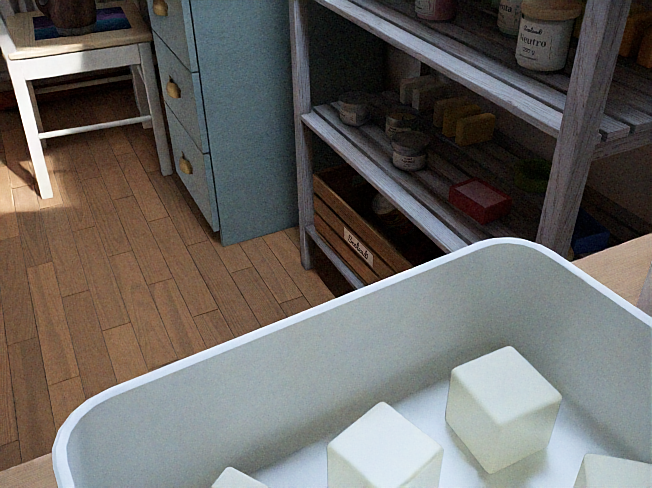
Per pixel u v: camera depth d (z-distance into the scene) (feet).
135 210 6.373
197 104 5.025
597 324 0.620
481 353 0.741
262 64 5.085
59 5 5.869
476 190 3.641
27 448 4.114
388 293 0.623
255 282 5.432
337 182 5.003
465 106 4.370
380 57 5.537
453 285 0.671
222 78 4.998
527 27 2.774
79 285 5.438
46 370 4.657
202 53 4.823
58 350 4.820
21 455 4.074
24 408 4.378
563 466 0.622
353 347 0.638
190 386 0.549
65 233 6.068
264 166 5.592
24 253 5.821
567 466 0.622
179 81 5.321
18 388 4.523
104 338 4.915
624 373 0.609
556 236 2.562
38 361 4.732
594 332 0.627
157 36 5.634
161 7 5.023
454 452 0.637
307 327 0.588
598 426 0.653
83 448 0.504
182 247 5.856
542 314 0.685
